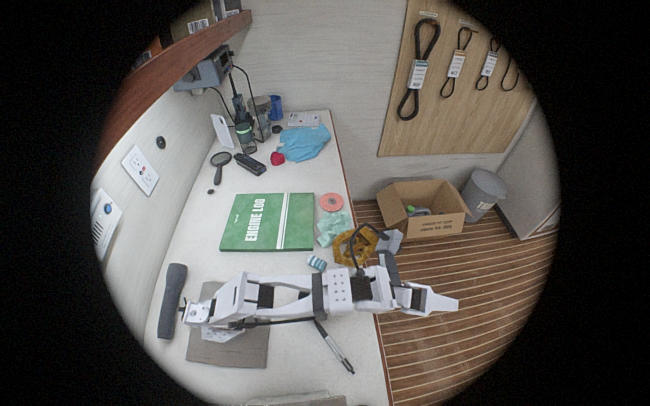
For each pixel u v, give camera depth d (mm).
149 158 488
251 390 342
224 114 1007
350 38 810
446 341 1011
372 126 1156
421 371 925
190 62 305
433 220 1190
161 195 532
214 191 668
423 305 286
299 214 593
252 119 959
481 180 1308
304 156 789
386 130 1167
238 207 610
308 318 264
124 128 179
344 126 1141
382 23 769
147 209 474
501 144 1304
